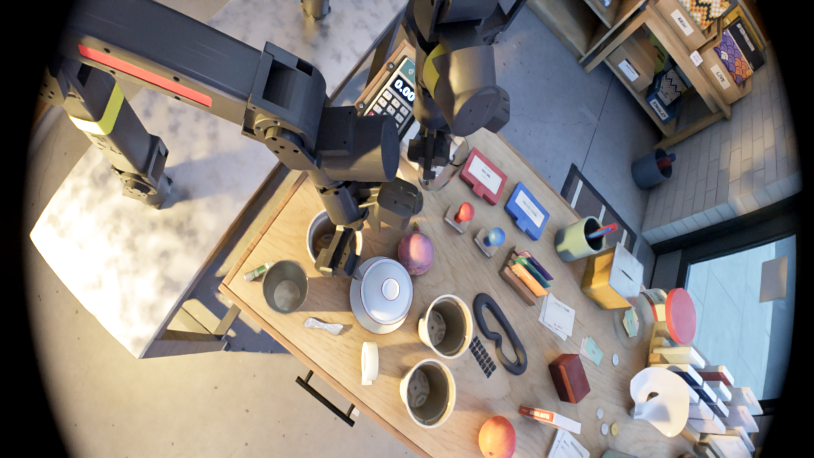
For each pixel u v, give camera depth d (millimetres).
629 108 2523
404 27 1746
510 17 1957
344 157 369
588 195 2155
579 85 2366
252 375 1340
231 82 290
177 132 638
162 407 1204
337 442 1392
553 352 771
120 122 392
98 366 1150
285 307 601
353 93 1754
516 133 2064
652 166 2204
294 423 1354
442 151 469
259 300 593
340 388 607
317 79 335
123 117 397
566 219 866
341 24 813
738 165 1758
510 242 793
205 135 656
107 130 368
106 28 237
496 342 726
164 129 631
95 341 1163
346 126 359
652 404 790
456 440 656
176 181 621
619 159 2348
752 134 1746
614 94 2492
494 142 839
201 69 277
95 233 553
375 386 628
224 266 1388
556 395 750
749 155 1708
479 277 747
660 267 2171
